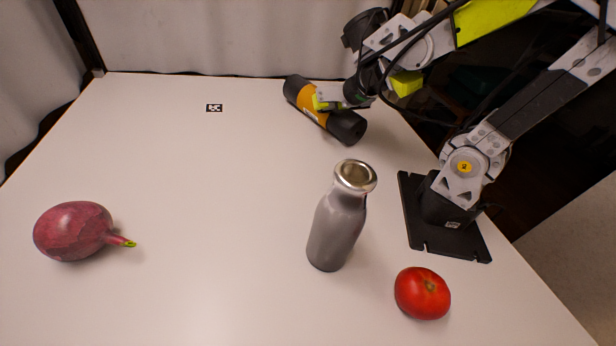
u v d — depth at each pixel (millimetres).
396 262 372
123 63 658
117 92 592
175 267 324
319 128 599
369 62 403
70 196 378
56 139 458
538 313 346
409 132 641
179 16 622
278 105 650
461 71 1894
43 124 697
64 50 549
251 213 399
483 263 390
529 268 396
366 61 369
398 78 369
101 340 262
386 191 476
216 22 636
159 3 588
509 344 313
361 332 299
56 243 272
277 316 299
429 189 414
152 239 347
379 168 522
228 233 369
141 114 545
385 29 340
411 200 455
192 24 632
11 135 414
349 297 327
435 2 1041
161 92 618
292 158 508
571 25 270
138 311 285
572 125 2723
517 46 2089
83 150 447
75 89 554
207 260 336
